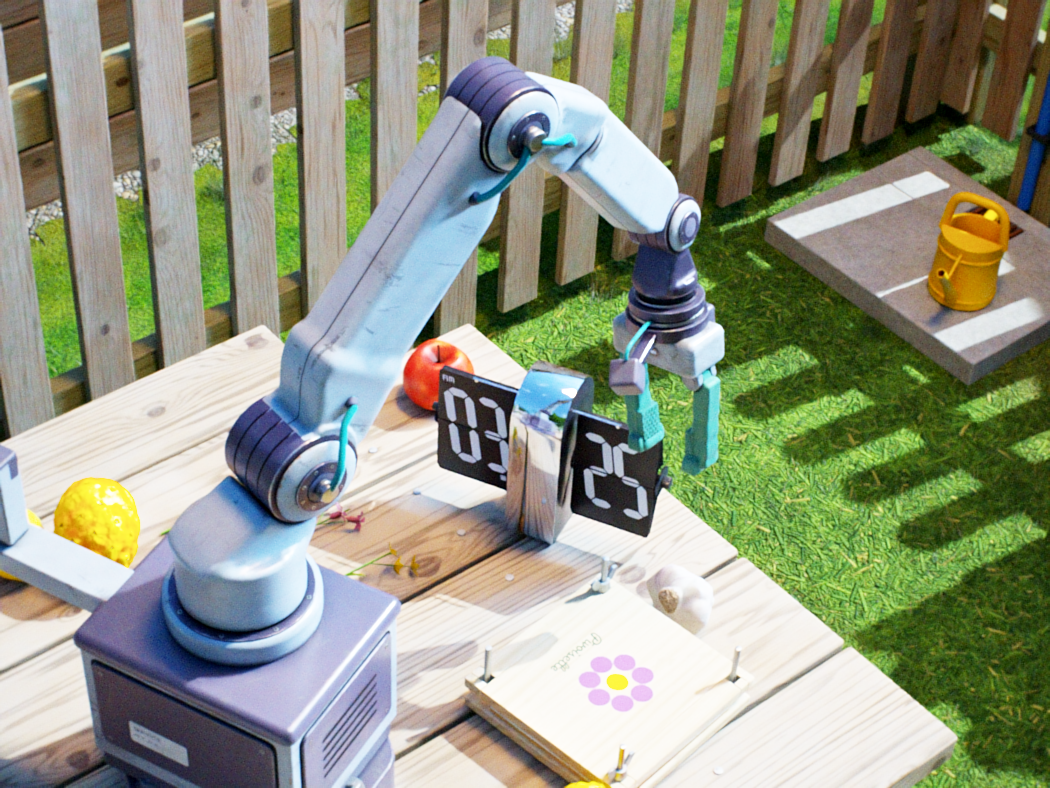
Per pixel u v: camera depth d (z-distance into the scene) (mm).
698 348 1641
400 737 1739
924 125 3787
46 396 2669
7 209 2444
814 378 3213
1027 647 2814
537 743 1718
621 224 1566
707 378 1671
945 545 2958
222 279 3340
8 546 1588
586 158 1474
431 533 1925
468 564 1903
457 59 2819
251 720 1474
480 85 1392
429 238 1410
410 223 1399
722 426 3125
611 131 1489
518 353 3234
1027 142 3481
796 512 2994
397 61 2744
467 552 1909
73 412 2436
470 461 1926
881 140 3748
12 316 2549
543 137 1395
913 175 3585
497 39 3945
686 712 1723
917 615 2850
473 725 1753
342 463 1445
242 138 2637
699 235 3494
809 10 3296
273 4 2569
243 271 2782
